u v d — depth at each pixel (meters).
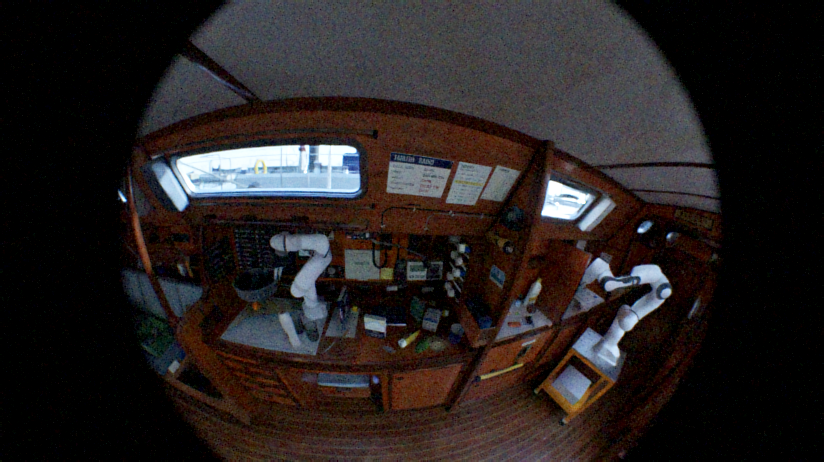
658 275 0.497
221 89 0.195
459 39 0.174
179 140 0.254
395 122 0.417
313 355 0.665
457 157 0.518
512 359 0.927
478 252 0.777
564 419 0.753
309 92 0.307
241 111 0.290
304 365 0.612
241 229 0.809
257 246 0.844
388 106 0.379
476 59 0.211
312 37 0.155
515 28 0.133
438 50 0.203
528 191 0.564
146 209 0.307
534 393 1.080
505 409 1.009
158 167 0.234
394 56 0.221
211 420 0.402
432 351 0.805
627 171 0.463
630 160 0.369
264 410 0.710
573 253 0.869
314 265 0.700
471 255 0.774
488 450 0.705
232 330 0.614
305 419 0.778
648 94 0.117
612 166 0.468
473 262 0.789
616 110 0.203
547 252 1.074
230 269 0.780
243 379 0.600
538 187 0.507
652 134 0.197
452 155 0.511
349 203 0.608
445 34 0.168
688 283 1.427
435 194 0.622
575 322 0.973
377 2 0.115
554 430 0.737
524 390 1.156
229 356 0.548
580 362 1.326
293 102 0.321
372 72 0.263
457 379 0.866
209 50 0.091
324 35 0.157
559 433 0.699
